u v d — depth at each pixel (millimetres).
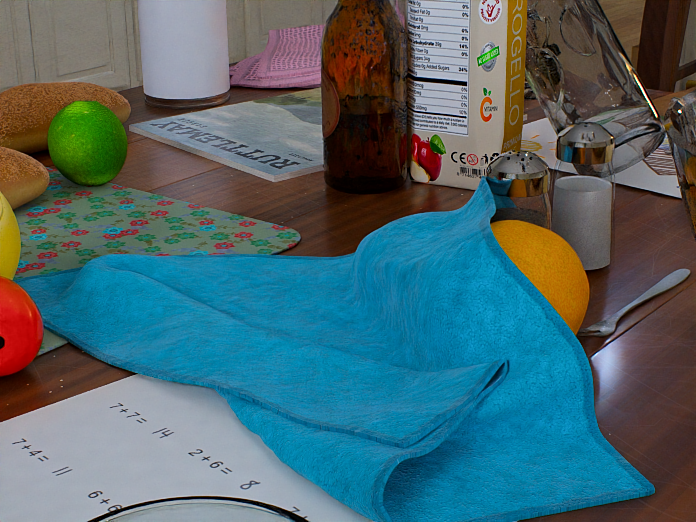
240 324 654
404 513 495
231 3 4410
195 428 566
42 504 507
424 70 881
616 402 589
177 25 1118
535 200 878
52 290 721
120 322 671
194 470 530
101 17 3959
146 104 1165
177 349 627
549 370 545
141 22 1137
